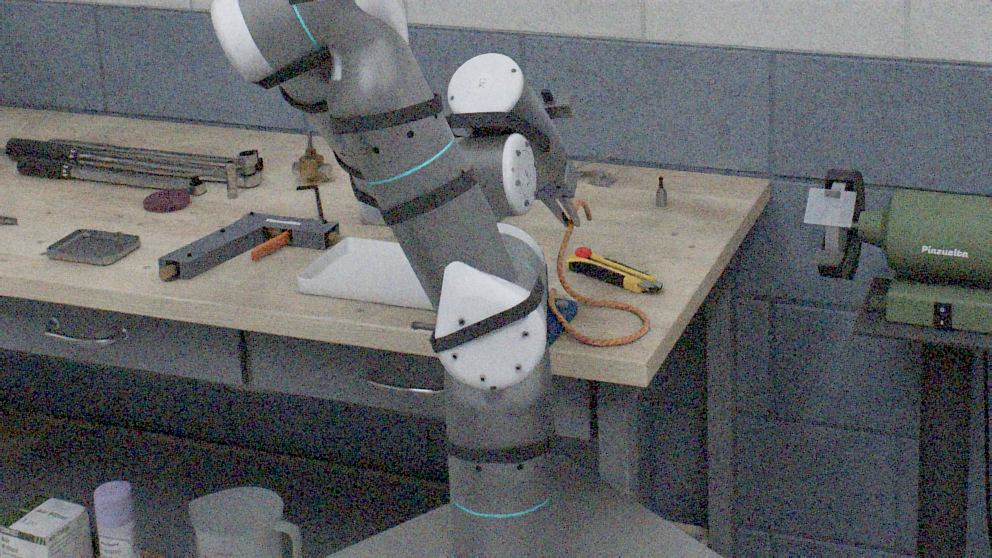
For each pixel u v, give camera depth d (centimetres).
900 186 264.9
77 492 304.1
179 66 308.2
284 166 284.9
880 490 279.5
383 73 163.7
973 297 236.0
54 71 318.7
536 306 169.1
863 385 275.8
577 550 195.2
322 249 247.4
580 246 246.0
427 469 311.4
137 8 308.7
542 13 279.5
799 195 271.4
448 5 285.3
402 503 297.2
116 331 244.7
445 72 288.8
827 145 267.5
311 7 162.8
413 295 225.3
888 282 253.9
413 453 311.5
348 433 315.6
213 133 303.9
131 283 237.3
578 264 235.9
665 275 234.6
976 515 274.5
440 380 226.7
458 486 182.8
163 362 243.1
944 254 234.2
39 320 249.5
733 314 272.6
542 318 170.0
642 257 241.3
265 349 235.9
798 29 264.4
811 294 275.0
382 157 164.8
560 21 278.7
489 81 195.7
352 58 164.4
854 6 260.3
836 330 275.0
